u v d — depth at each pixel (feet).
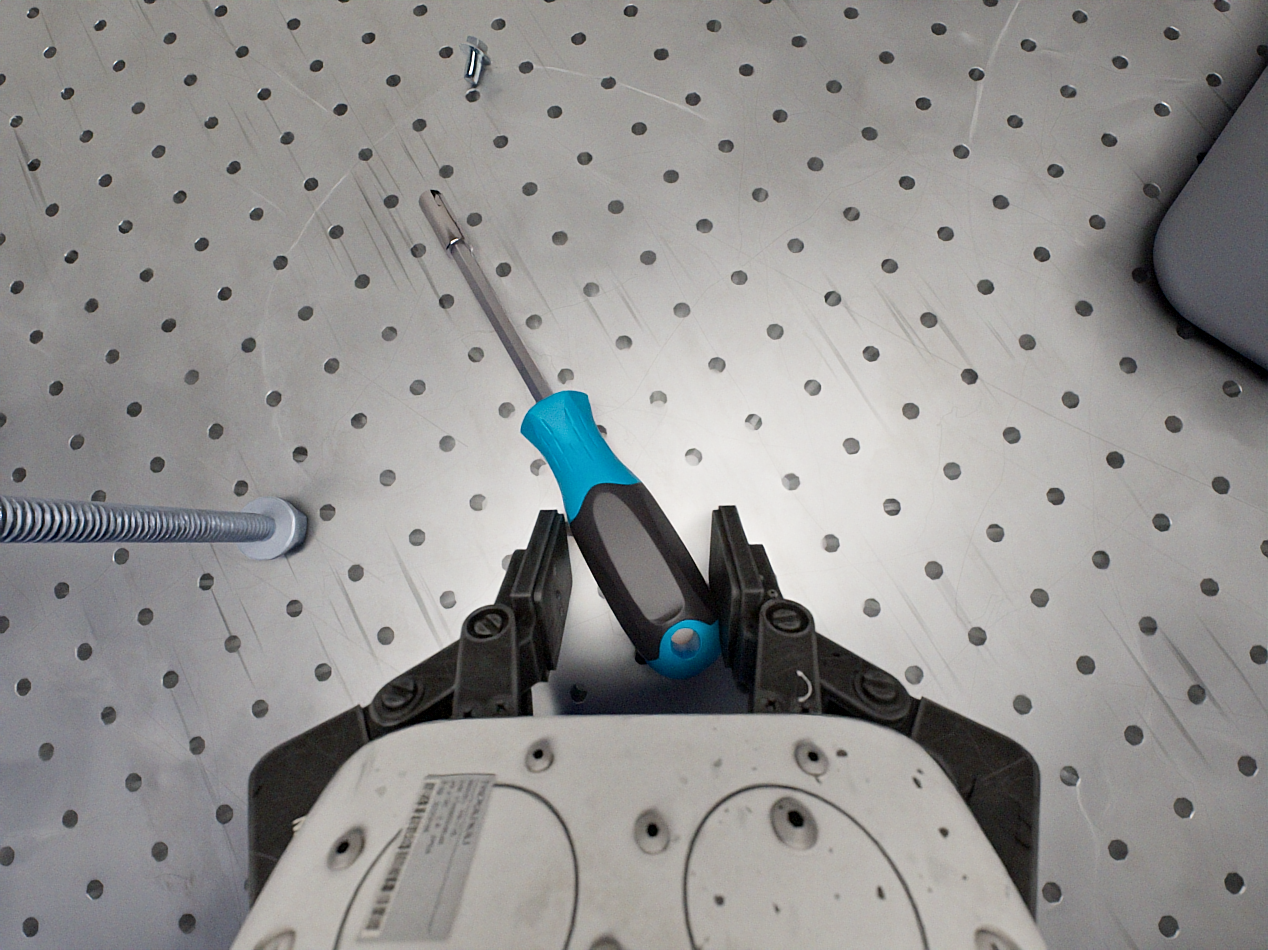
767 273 0.567
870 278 0.561
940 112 0.587
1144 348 0.536
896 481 0.528
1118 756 0.480
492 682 0.301
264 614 0.537
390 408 0.564
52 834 0.514
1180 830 0.469
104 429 0.576
